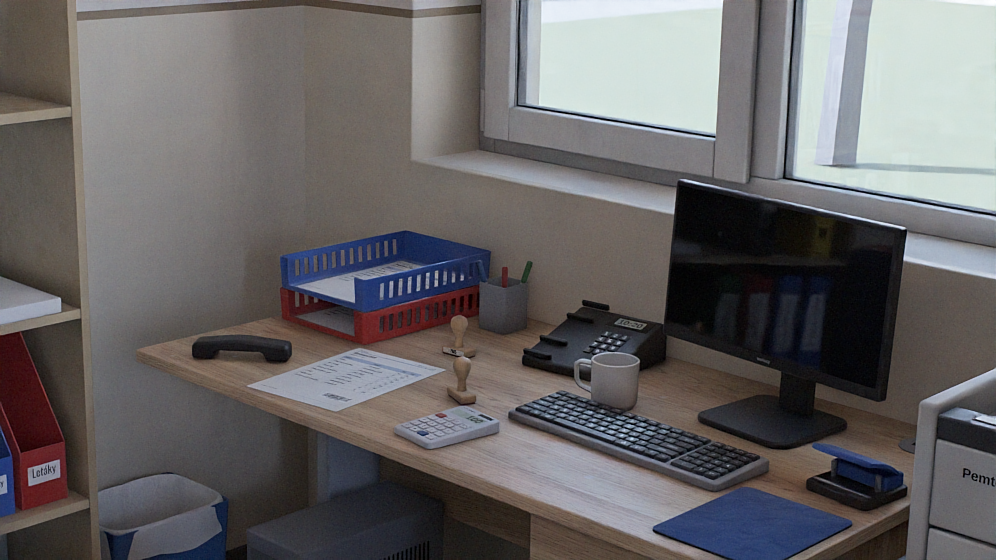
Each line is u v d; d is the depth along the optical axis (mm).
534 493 2419
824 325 2583
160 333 3539
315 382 2895
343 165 3652
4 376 3182
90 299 3394
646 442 2575
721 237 2732
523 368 3000
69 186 2956
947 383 2696
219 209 3592
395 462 3445
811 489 2443
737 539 2261
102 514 3444
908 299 2720
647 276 3099
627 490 2437
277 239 3727
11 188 3098
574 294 3236
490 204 3355
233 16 3523
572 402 2747
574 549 2388
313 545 3124
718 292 2746
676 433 2614
